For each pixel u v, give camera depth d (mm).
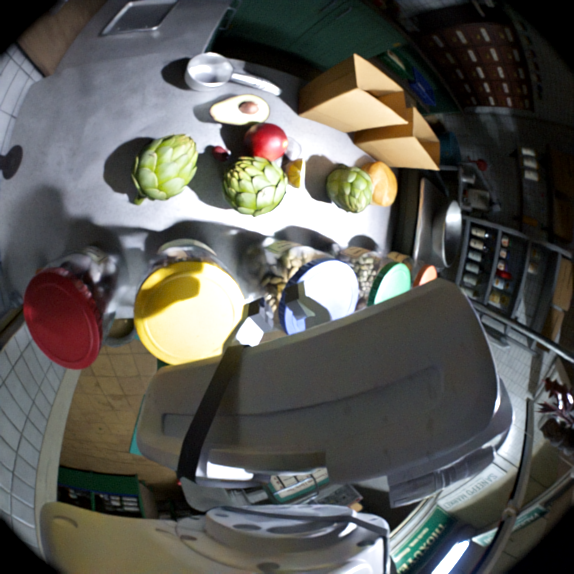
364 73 187
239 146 289
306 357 87
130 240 260
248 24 420
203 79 198
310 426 66
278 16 357
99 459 1035
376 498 1953
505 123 553
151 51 133
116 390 1053
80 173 171
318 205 395
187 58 164
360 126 304
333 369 77
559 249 368
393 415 54
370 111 231
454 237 516
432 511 872
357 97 197
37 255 161
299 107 294
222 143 275
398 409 55
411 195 449
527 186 629
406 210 473
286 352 93
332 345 85
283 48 677
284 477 1916
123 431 1147
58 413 215
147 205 257
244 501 2298
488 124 740
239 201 257
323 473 1983
